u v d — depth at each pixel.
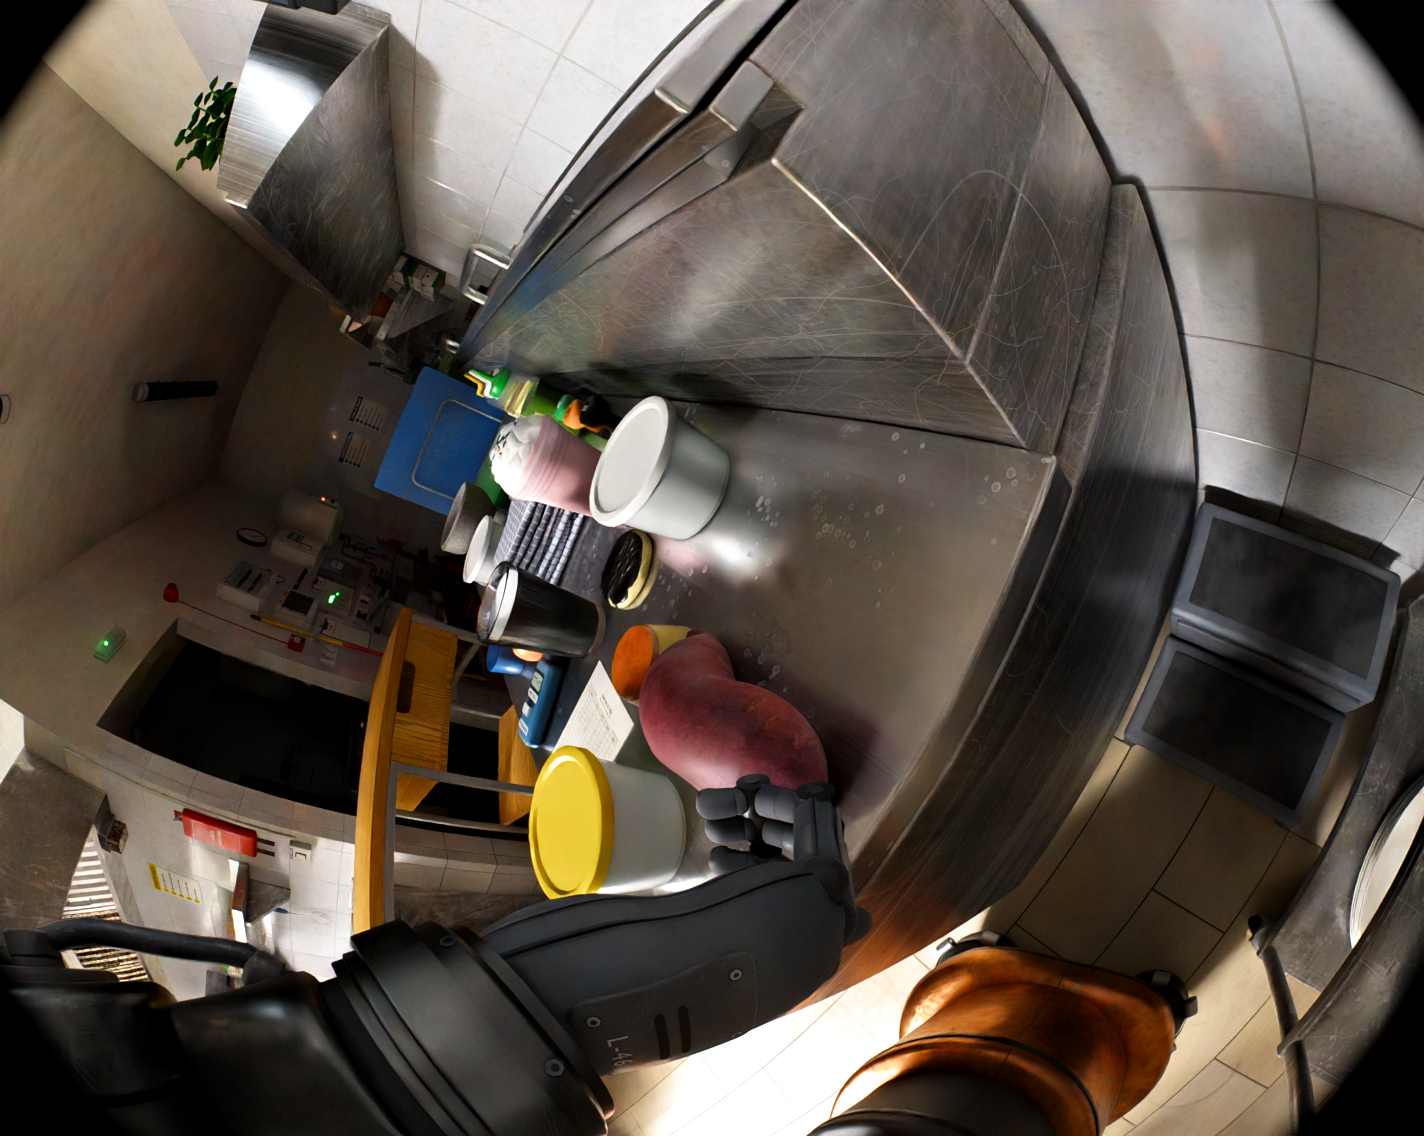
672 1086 1.079
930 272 0.167
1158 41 0.115
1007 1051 0.321
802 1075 0.845
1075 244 0.223
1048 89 0.181
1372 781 0.209
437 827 3.416
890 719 0.246
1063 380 0.243
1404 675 0.207
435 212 0.970
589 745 0.461
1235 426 0.408
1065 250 0.218
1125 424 0.272
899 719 0.242
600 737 0.450
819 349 0.256
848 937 0.105
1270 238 0.179
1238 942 0.352
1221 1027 0.269
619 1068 0.069
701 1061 1.068
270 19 0.211
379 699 1.235
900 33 0.127
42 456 0.780
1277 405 0.318
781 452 0.390
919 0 0.124
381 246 1.036
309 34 0.260
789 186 0.135
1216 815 0.513
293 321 3.270
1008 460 0.239
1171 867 0.540
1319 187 0.100
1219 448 0.469
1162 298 0.290
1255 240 0.195
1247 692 0.481
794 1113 0.784
